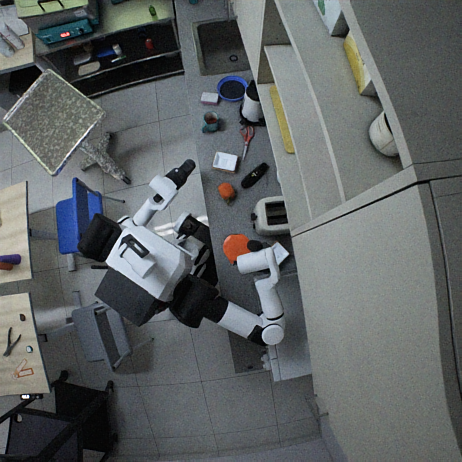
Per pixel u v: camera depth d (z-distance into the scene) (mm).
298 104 677
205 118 1369
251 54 857
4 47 1560
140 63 2267
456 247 218
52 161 1382
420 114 229
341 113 452
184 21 1503
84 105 1406
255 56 804
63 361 2196
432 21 238
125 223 1164
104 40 2004
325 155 664
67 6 1440
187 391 2155
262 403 2129
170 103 2364
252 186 1396
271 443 2089
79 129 1393
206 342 2188
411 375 262
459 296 213
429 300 227
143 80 2267
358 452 440
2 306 1450
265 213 1192
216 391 2149
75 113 1403
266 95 906
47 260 2277
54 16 1469
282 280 1088
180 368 2174
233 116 1430
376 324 357
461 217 220
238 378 2155
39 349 1424
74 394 1978
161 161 2319
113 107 2381
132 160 2328
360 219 372
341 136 448
